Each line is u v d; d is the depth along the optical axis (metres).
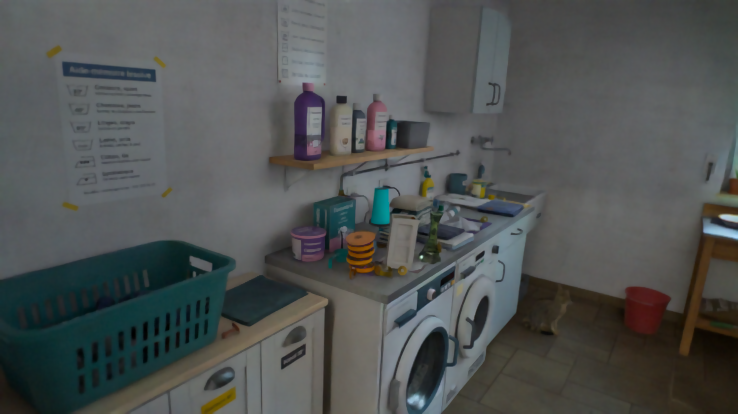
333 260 1.927
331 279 1.751
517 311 3.544
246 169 1.787
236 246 1.813
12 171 1.162
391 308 1.685
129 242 1.448
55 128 1.224
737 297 3.242
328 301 1.781
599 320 3.456
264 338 1.432
